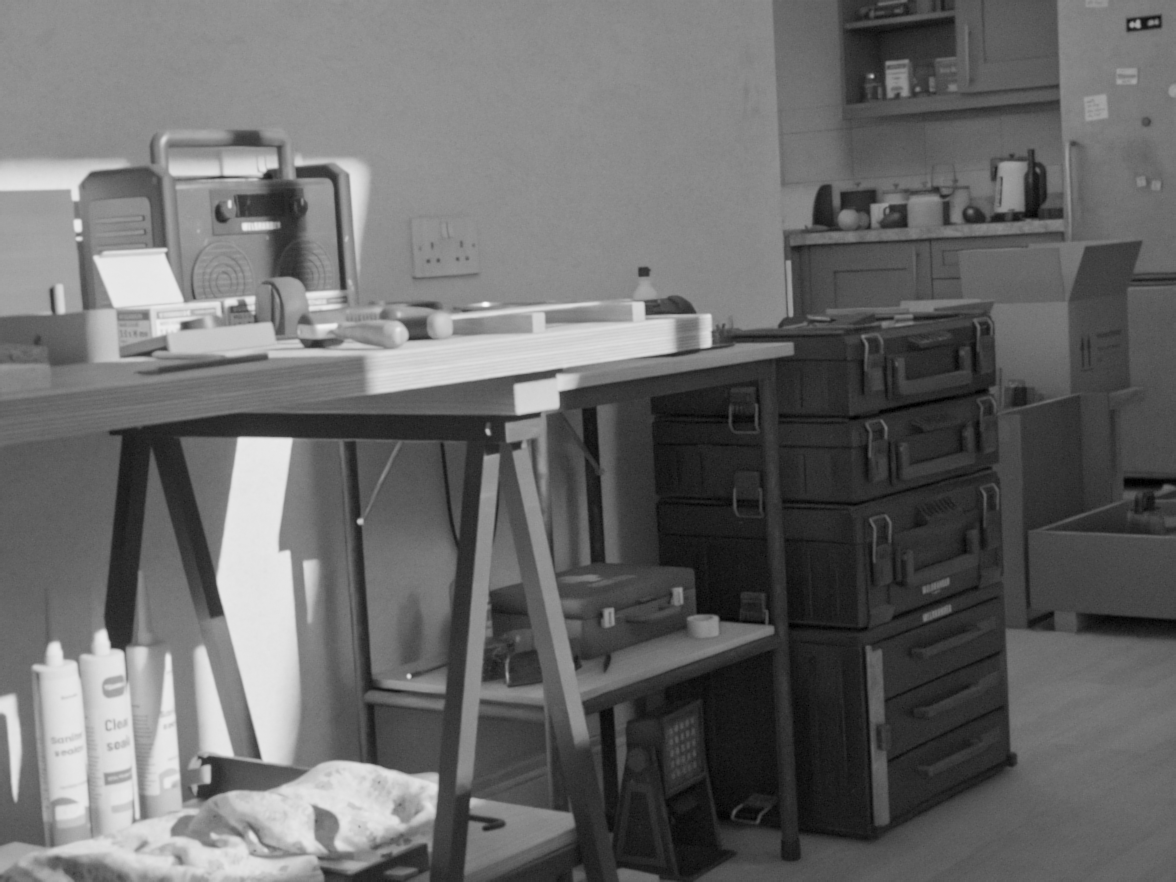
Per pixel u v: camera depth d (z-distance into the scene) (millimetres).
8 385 1658
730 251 3715
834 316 3600
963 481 3462
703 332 2337
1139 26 6753
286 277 2333
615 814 3140
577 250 3360
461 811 2137
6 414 1589
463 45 3130
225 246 2476
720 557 3318
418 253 3045
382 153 2993
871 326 3659
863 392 3175
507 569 3232
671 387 2884
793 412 3205
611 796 3356
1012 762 3577
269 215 2530
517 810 2420
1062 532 4705
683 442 3335
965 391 3441
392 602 3025
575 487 3366
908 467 3255
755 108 3772
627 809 3116
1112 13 6803
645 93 3502
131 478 2479
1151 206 6799
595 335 2176
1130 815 3299
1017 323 5501
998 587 3548
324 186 2603
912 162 8066
